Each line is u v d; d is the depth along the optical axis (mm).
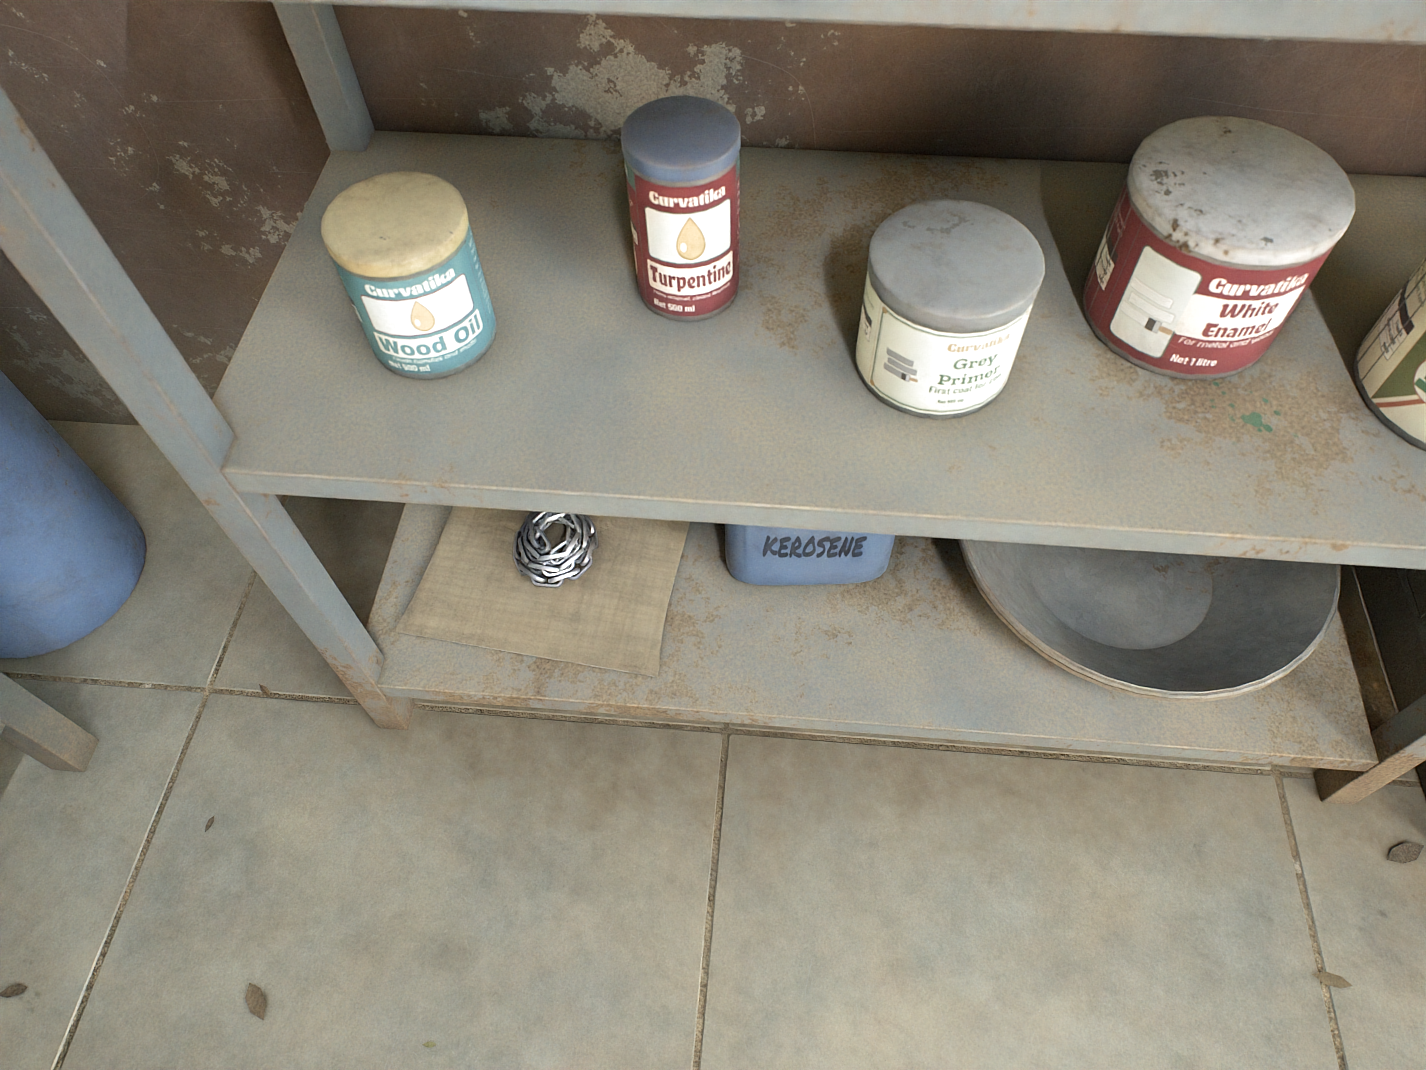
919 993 990
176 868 1065
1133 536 700
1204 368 754
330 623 928
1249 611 1037
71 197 562
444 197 711
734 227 756
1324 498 706
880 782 1109
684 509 720
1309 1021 973
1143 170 704
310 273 844
